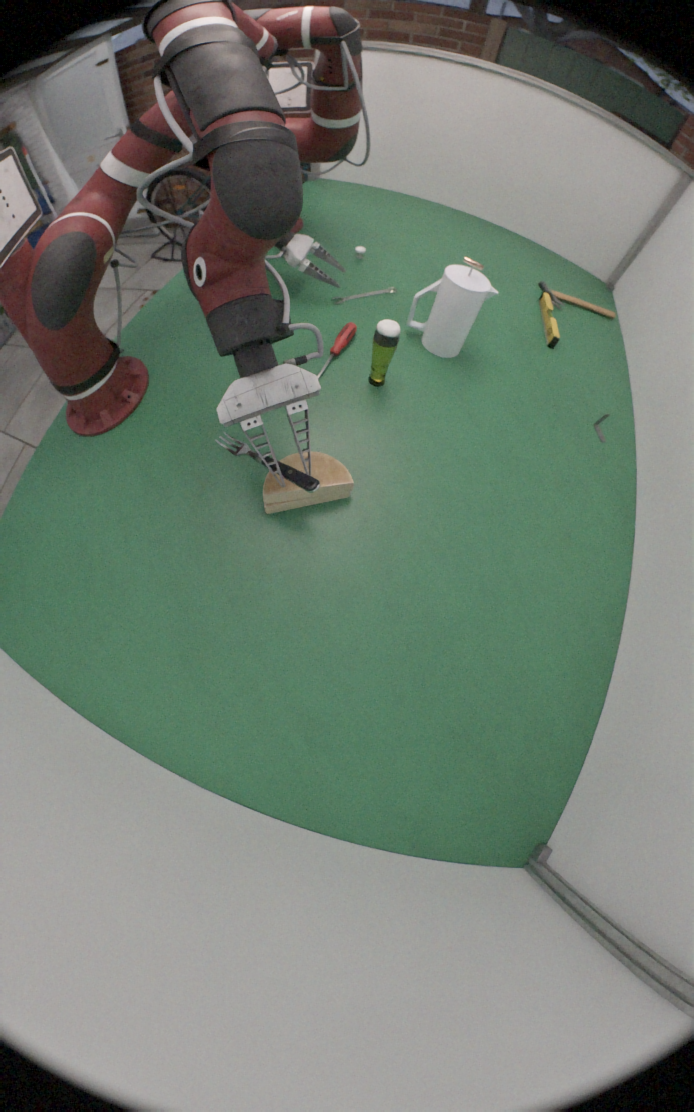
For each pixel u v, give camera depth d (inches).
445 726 19.67
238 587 20.59
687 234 14.10
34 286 10.00
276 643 20.08
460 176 27.99
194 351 24.16
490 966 7.37
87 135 25.91
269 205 7.35
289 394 15.25
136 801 13.12
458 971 7.19
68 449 21.69
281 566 21.05
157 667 19.17
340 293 26.58
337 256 28.09
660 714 14.90
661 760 13.08
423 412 24.12
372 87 16.25
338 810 18.12
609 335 29.62
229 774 18.14
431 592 21.37
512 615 21.42
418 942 9.19
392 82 14.89
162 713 18.59
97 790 12.11
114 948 4.41
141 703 18.58
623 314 29.89
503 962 7.56
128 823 11.17
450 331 22.59
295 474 17.39
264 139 5.45
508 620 21.33
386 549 21.73
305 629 20.37
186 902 8.21
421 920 10.93
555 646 21.18
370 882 13.71
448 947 8.89
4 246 6.84
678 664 15.08
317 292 26.45
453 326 22.02
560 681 20.69
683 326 18.45
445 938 9.57
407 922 10.66
